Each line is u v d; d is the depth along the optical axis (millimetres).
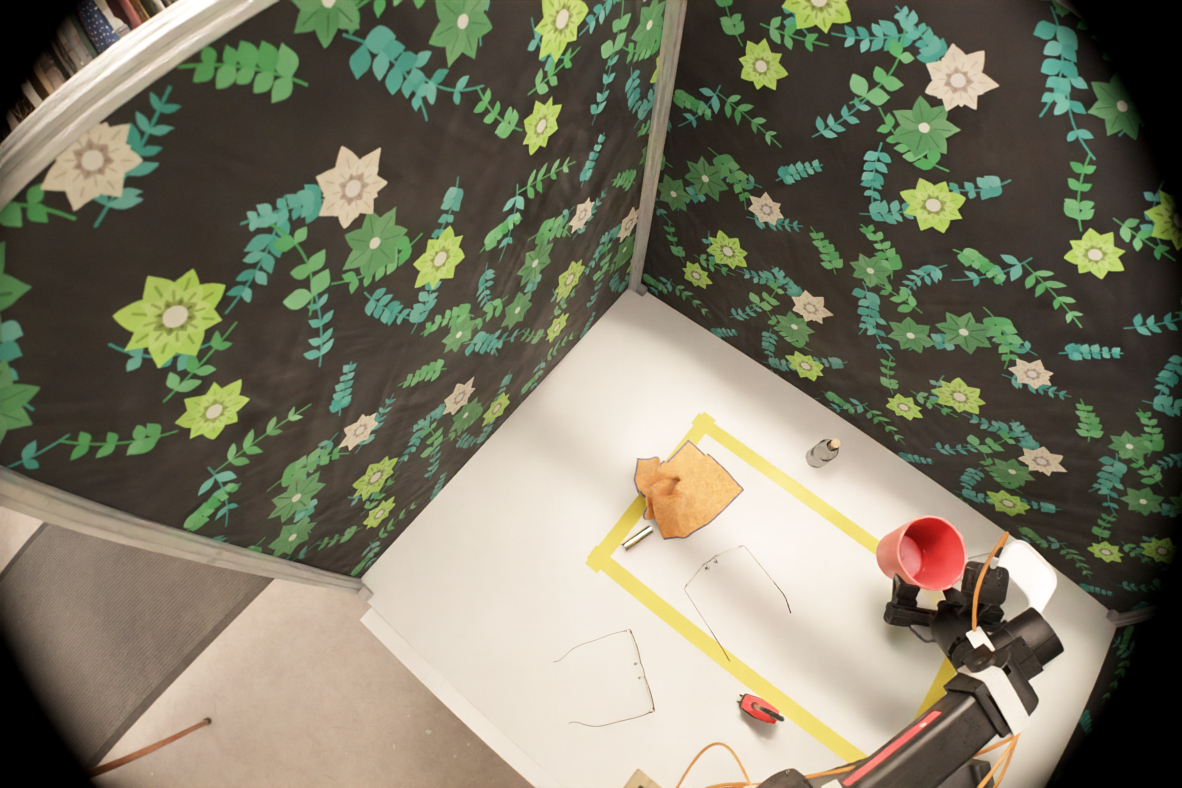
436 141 486
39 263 272
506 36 472
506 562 965
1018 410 753
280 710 1590
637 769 815
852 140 638
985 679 477
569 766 826
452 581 952
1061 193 507
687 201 914
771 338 1038
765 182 777
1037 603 714
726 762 824
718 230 916
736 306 1037
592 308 1099
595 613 927
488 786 1507
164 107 285
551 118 605
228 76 305
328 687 1622
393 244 523
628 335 1159
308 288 467
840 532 978
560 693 874
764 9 586
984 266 635
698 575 951
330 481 683
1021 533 937
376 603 936
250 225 383
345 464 689
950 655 593
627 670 888
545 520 995
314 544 744
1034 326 641
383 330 590
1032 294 614
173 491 467
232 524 566
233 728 1561
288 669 1643
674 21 652
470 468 1039
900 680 866
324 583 799
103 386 353
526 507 1006
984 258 628
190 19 251
